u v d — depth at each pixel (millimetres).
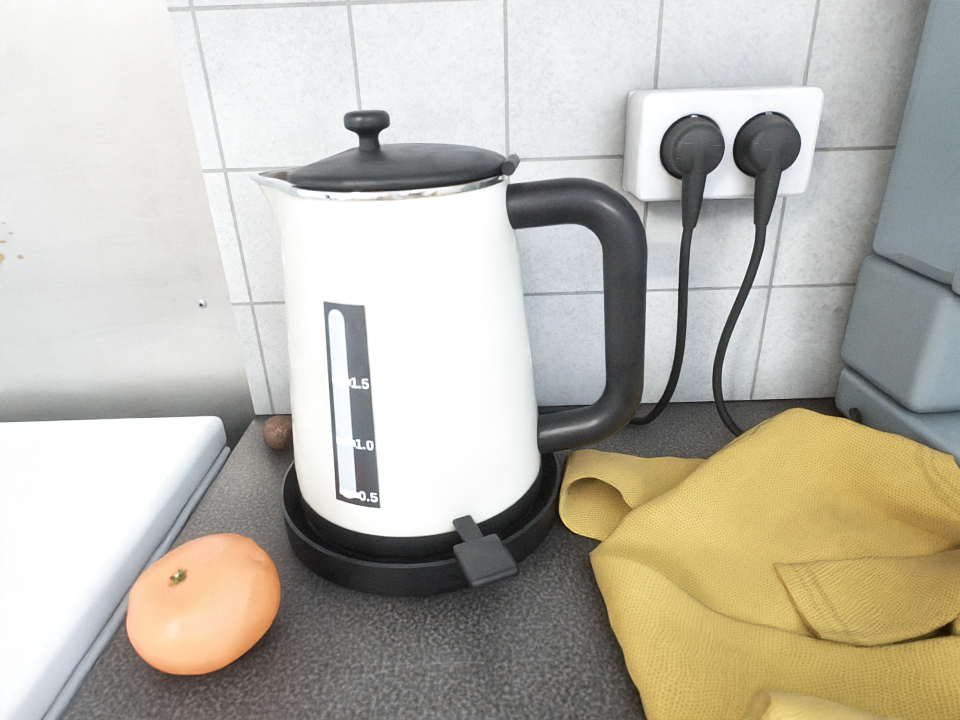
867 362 453
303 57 414
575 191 316
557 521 396
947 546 361
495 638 317
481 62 416
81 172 448
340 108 428
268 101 425
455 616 331
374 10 403
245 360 508
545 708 282
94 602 333
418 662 306
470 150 326
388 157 301
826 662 293
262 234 464
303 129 433
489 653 309
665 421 501
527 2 401
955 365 397
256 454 477
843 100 427
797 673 288
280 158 441
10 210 459
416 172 284
